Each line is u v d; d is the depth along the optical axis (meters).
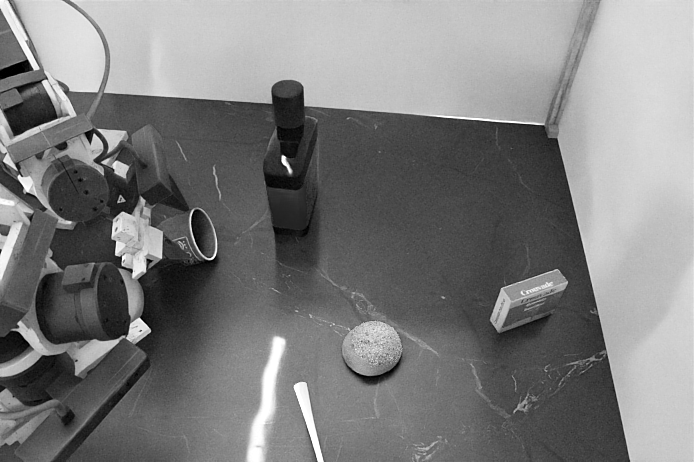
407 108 1.065
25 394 0.466
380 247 0.842
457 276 0.805
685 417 0.520
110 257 0.824
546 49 0.942
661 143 0.622
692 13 0.570
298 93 0.713
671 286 0.573
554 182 0.945
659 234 0.609
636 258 0.661
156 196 0.646
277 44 0.997
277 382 0.690
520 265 0.820
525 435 0.644
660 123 0.627
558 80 0.982
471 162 0.978
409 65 0.998
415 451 0.632
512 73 0.984
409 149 1.001
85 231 0.860
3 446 0.627
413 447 0.635
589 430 0.648
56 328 0.411
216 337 0.733
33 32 1.032
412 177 0.950
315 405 0.669
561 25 0.908
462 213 0.892
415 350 0.722
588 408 0.667
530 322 0.752
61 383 0.468
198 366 0.703
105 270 0.429
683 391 0.529
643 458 0.592
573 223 0.879
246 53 1.018
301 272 0.808
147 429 0.646
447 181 0.944
